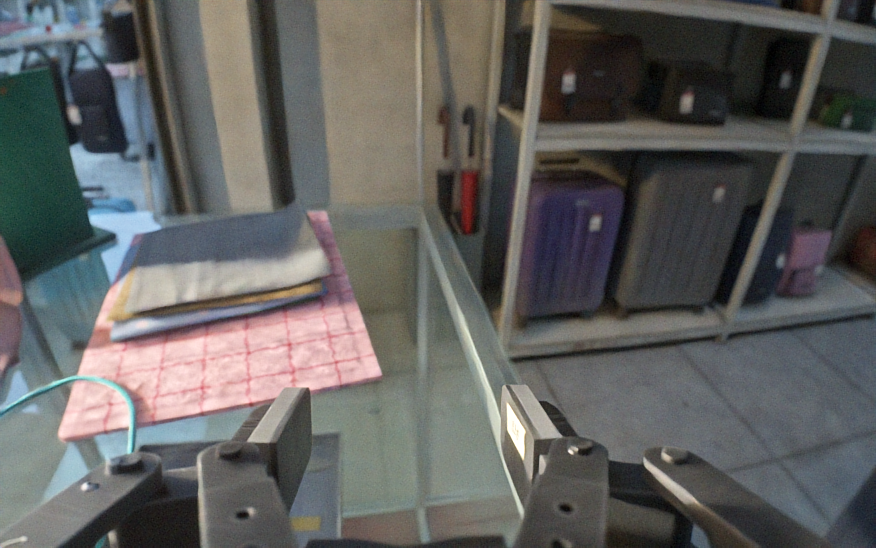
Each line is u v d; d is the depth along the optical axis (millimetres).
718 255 1782
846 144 1573
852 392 1683
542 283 1699
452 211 1877
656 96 1652
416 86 1622
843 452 1437
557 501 74
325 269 386
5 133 367
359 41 1519
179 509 87
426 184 1802
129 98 3456
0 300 337
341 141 1665
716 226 1715
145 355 323
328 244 475
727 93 1487
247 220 477
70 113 1523
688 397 1667
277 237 447
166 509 86
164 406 284
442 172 1668
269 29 1587
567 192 1557
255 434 107
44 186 410
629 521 94
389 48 1546
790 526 72
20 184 390
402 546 73
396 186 1783
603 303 1991
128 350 327
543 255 1640
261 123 1469
